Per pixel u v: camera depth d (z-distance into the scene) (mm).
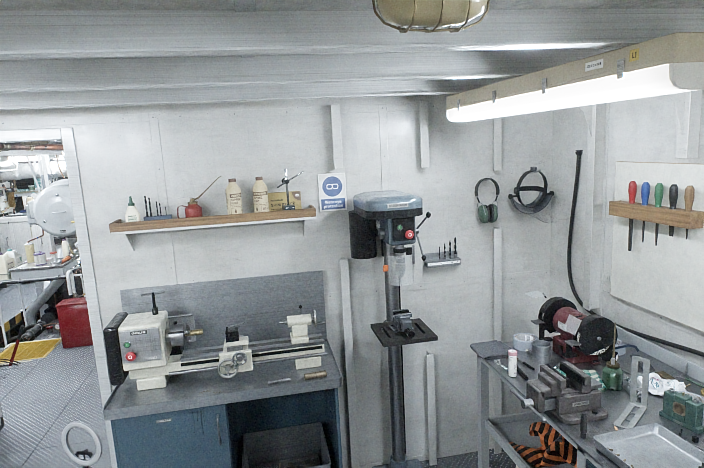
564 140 2600
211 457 2112
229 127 2374
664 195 1965
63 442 2773
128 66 1414
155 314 2212
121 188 2326
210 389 2136
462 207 2668
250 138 2401
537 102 1554
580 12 1121
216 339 2496
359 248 2427
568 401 1658
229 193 2290
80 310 4858
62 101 1842
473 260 2731
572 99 1393
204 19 975
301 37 1015
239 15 986
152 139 2314
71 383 4118
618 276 2258
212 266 2465
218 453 2115
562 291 2731
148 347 2101
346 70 1532
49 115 2219
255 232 2479
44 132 2216
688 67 1050
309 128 2446
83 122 2247
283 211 2318
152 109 2296
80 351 4796
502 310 2816
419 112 2539
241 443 2593
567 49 1653
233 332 2173
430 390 2748
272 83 1498
